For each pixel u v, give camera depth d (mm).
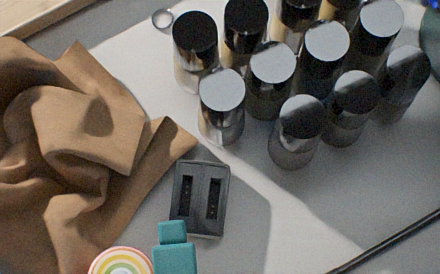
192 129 671
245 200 656
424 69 588
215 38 592
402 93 597
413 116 676
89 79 678
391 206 655
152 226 649
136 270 564
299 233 649
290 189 658
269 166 663
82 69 676
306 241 647
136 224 650
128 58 687
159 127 667
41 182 631
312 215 653
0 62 600
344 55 593
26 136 634
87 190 645
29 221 621
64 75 629
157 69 684
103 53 688
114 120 629
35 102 614
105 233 636
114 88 670
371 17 598
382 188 659
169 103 676
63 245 605
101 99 666
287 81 590
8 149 634
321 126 576
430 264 643
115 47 689
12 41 618
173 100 677
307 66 613
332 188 659
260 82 589
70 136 588
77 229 613
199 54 594
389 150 668
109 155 589
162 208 653
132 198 634
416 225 644
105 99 674
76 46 663
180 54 603
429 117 675
